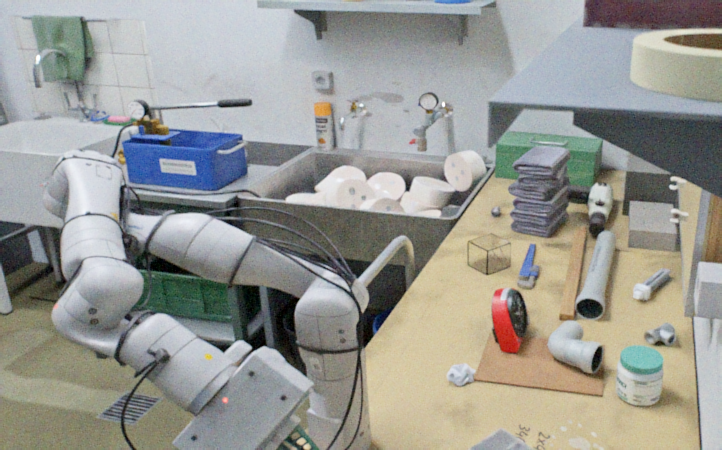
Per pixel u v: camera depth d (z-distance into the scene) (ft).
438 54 8.228
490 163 8.385
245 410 2.536
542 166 6.095
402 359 4.518
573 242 6.094
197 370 2.519
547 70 1.398
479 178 7.966
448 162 8.136
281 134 9.209
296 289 3.544
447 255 5.986
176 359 2.523
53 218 8.706
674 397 4.145
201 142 8.061
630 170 6.653
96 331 2.581
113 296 2.543
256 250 3.408
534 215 6.289
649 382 3.987
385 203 7.259
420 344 4.684
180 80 9.300
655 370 3.983
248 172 8.090
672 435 3.830
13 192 8.688
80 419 7.628
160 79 9.377
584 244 6.197
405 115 8.637
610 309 5.120
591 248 6.118
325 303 3.271
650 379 3.994
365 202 7.318
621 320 4.973
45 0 9.378
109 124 9.503
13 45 9.801
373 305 9.880
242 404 2.538
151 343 2.527
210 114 9.380
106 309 2.554
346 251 7.240
